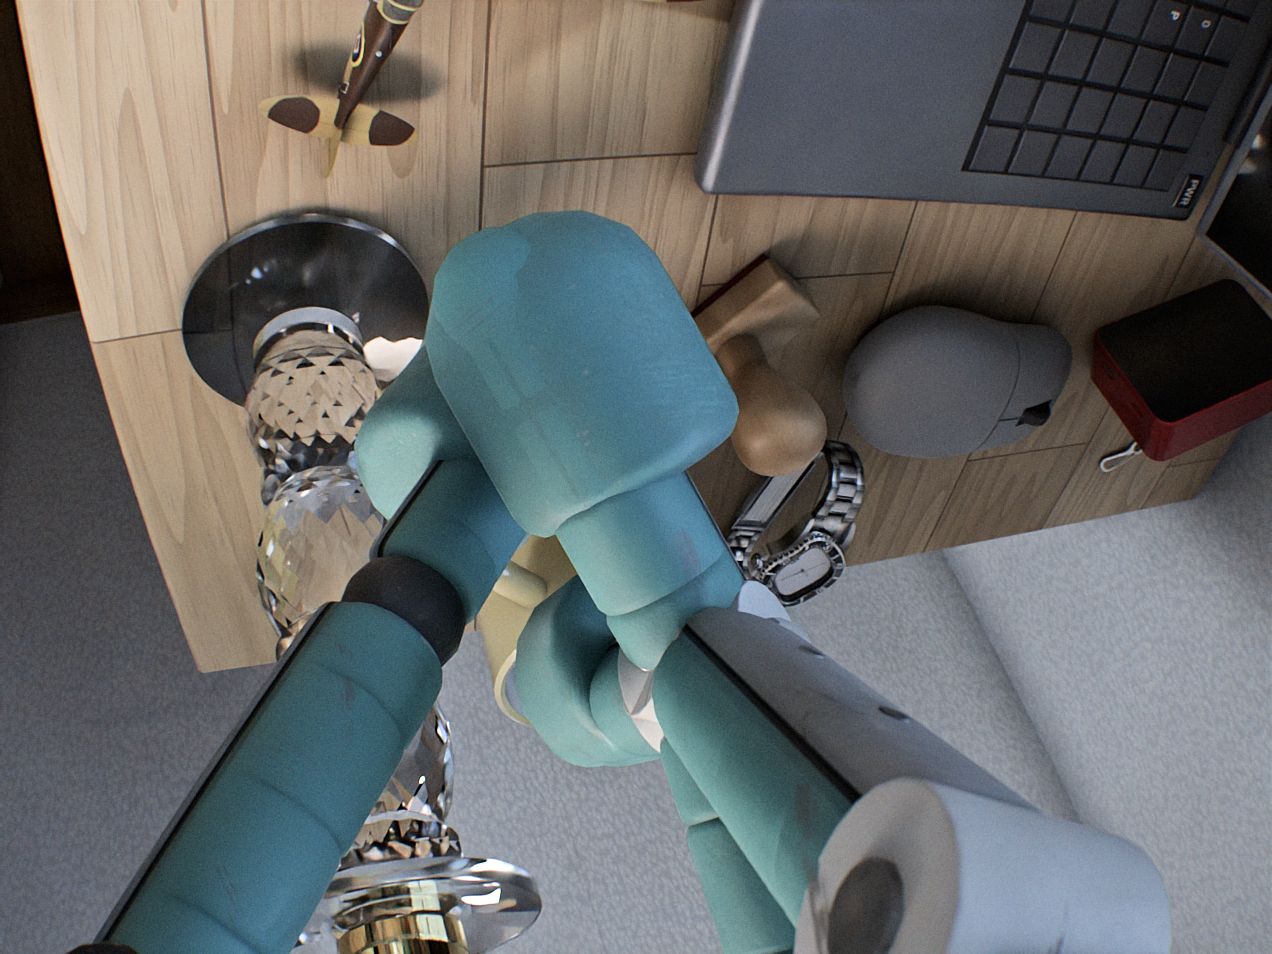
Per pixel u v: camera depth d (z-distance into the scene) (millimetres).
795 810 59
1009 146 331
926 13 285
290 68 262
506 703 359
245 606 424
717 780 72
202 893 78
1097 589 716
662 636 93
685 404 92
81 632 767
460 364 92
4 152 901
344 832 89
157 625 782
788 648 81
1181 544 625
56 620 770
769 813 62
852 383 397
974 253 387
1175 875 648
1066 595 752
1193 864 630
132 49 242
